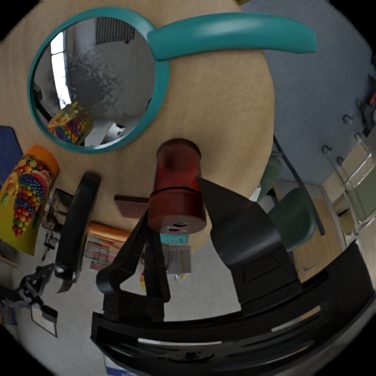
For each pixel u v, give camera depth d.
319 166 1.189
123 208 0.220
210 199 0.073
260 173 0.168
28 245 0.076
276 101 0.724
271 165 0.518
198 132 0.124
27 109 0.074
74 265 0.092
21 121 0.081
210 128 0.120
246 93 0.092
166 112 0.108
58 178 0.170
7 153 0.105
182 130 0.122
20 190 0.080
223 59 0.072
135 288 0.771
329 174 1.298
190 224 0.097
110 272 0.063
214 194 0.074
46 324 0.297
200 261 0.963
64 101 0.077
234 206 0.057
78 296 0.611
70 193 0.204
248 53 0.066
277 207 0.593
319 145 0.957
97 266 0.580
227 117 0.111
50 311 0.138
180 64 0.077
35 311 0.317
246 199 0.055
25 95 0.060
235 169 0.163
